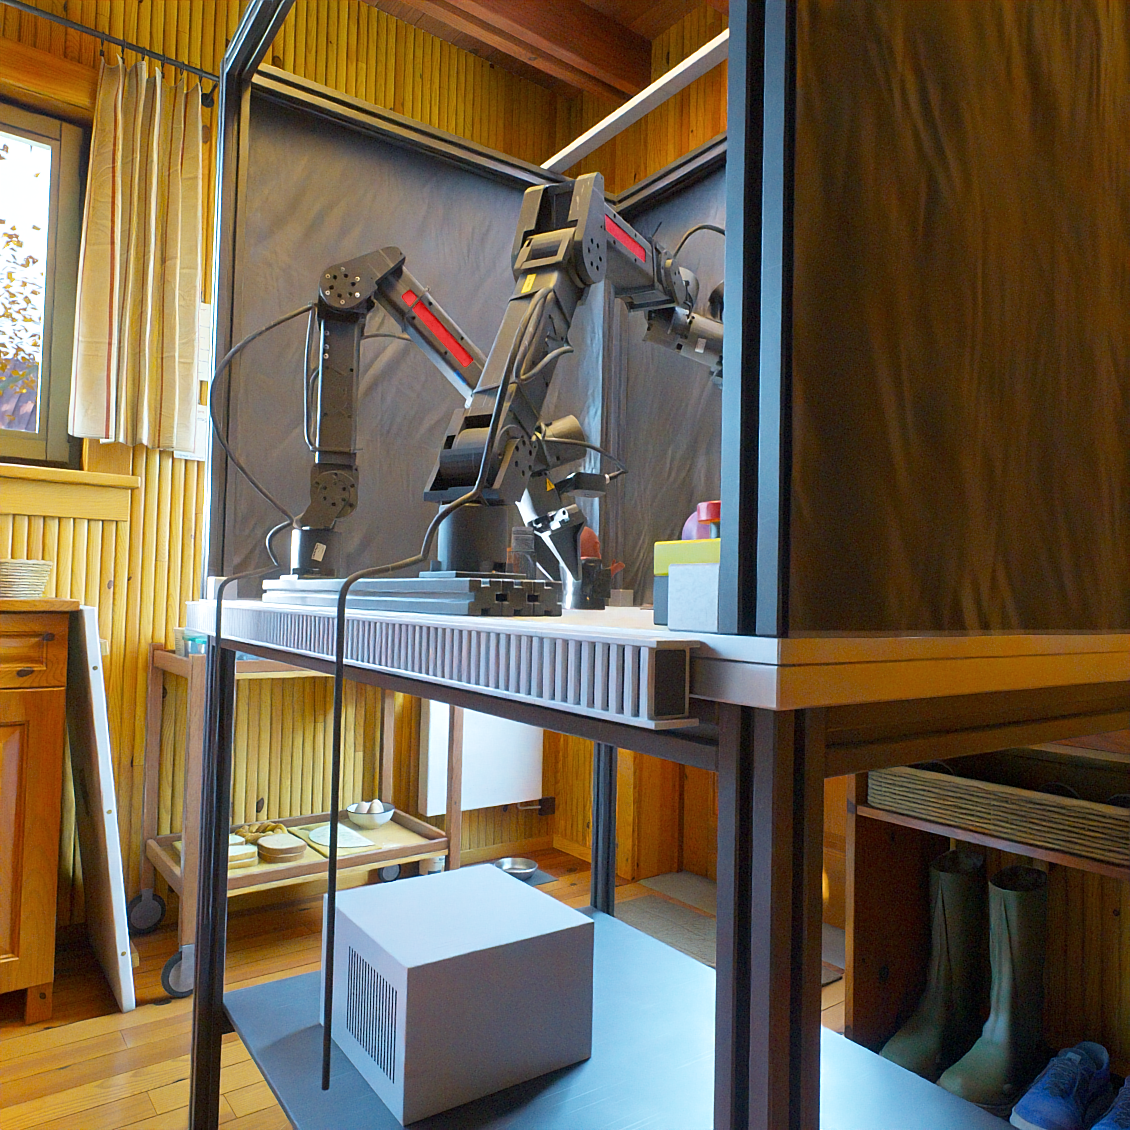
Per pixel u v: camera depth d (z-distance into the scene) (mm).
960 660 478
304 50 2505
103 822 1740
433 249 1638
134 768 2199
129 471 2183
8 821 1676
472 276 1684
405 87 2702
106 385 2049
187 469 2287
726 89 2496
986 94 492
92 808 1850
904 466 439
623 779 2706
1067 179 546
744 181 419
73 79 2119
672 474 1729
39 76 2074
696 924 2292
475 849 2804
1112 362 582
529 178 1711
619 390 1846
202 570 1368
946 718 502
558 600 1795
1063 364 539
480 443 741
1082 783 1617
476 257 1690
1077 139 552
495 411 699
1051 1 540
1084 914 1651
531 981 1150
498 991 1120
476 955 1102
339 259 1522
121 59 2105
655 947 1593
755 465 418
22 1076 1525
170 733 2251
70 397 1990
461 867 2743
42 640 1716
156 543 2240
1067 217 545
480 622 616
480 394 785
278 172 1466
